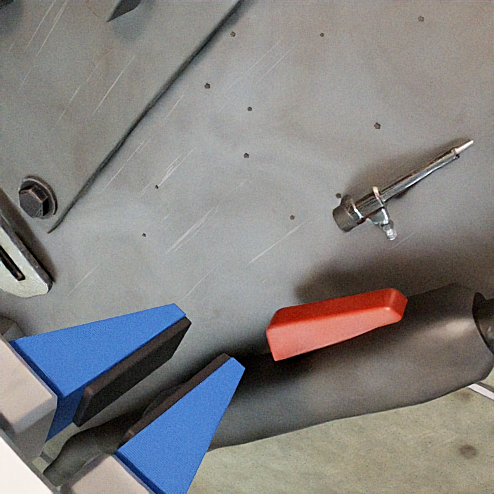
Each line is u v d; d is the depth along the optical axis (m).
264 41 0.191
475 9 0.159
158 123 0.225
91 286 0.293
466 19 0.162
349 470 1.711
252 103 0.206
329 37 0.182
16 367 0.100
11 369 0.099
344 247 0.225
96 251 0.278
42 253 0.294
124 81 0.211
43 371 0.105
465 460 1.509
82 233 0.275
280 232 0.232
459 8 0.161
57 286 0.304
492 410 1.378
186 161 0.230
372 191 0.196
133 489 0.094
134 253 0.269
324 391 0.227
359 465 1.680
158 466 0.102
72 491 0.090
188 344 0.289
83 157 0.238
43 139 0.241
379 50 0.179
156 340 0.122
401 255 0.217
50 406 0.099
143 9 0.191
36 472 0.077
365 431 1.588
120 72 0.209
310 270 0.237
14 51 0.221
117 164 0.244
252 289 0.253
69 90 0.222
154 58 0.201
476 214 0.196
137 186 0.246
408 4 0.167
